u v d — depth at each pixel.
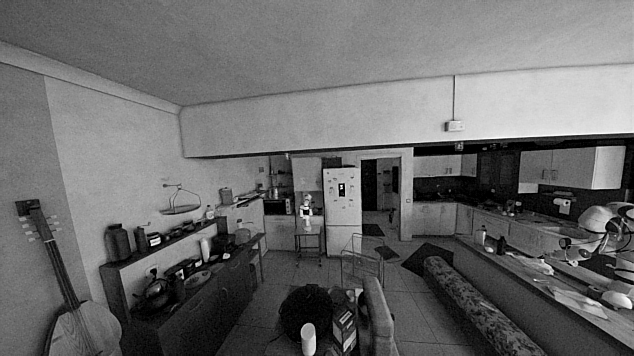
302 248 2.855
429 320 1.576
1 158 0.620
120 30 0.611
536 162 1.964
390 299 1.862
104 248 0.931
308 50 0.803
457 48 0.818
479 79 1.070
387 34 0.717
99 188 0.922
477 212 2.636
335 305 1.035
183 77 0.971
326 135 1.266
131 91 1.053
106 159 0.956
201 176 1.667
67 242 0.792
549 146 1.836
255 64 0.892
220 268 1.444
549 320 0.982
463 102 1.102
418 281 2.116
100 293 0.900
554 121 1.033
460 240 1.760
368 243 3.218
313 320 0.889
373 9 0.593
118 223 1.002
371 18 0.632
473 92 1.086
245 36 0.693
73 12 0.518
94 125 0.907
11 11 0.483
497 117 1.082
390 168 5.149
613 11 0.572
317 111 1.253
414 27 0.681
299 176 2.789
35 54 0.668
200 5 0.543
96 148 0.914
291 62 0.892
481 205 2.602
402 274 2.271
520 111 1.057
